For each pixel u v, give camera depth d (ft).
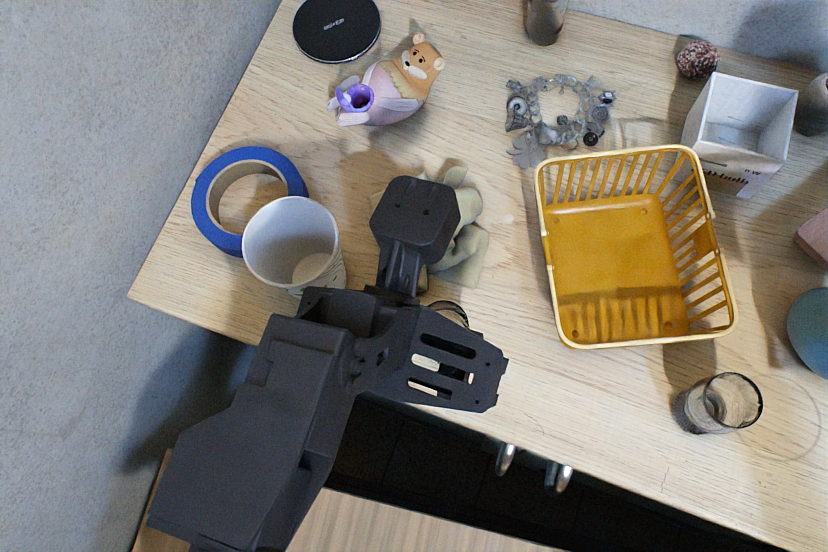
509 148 2.123
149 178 2.141
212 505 0.945
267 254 1.840
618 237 1.992
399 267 1.300
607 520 4.263
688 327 1.859
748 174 1.888
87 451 2.305
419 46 2.055
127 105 1.930
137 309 2.318
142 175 2.102
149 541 2.308
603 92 2.173
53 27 1.589
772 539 1.702
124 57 1.854
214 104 2.366
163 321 2.510
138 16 1.855
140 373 2.474
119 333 2.261
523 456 3.228
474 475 4.415
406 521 2.265
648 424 1.818
